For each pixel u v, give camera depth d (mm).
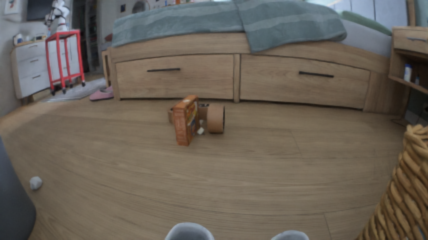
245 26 696
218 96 905
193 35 790
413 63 487
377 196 257
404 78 509
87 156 443
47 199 248
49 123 697
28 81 1221
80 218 236
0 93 887
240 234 248
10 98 1097
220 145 522
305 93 816
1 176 110
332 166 392
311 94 812
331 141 512
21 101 1290
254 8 669
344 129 589
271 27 678
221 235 248
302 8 624
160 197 327
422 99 490
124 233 233
